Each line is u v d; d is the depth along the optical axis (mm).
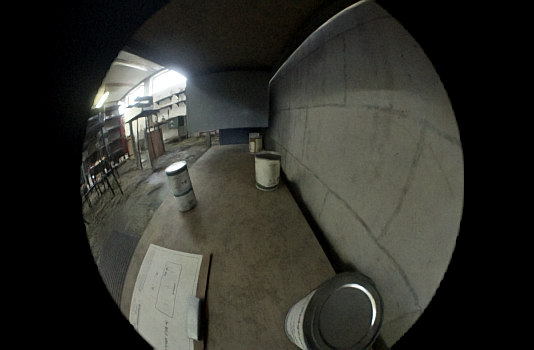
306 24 160
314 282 183
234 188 483
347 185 277
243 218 343
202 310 108
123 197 467
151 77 1697
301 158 547
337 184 318
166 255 178
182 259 188
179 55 233
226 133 1289
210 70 532
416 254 60
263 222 334
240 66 567
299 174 584
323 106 331
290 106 602
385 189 160
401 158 117
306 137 478
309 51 305
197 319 83
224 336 77
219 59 420
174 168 291
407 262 75
